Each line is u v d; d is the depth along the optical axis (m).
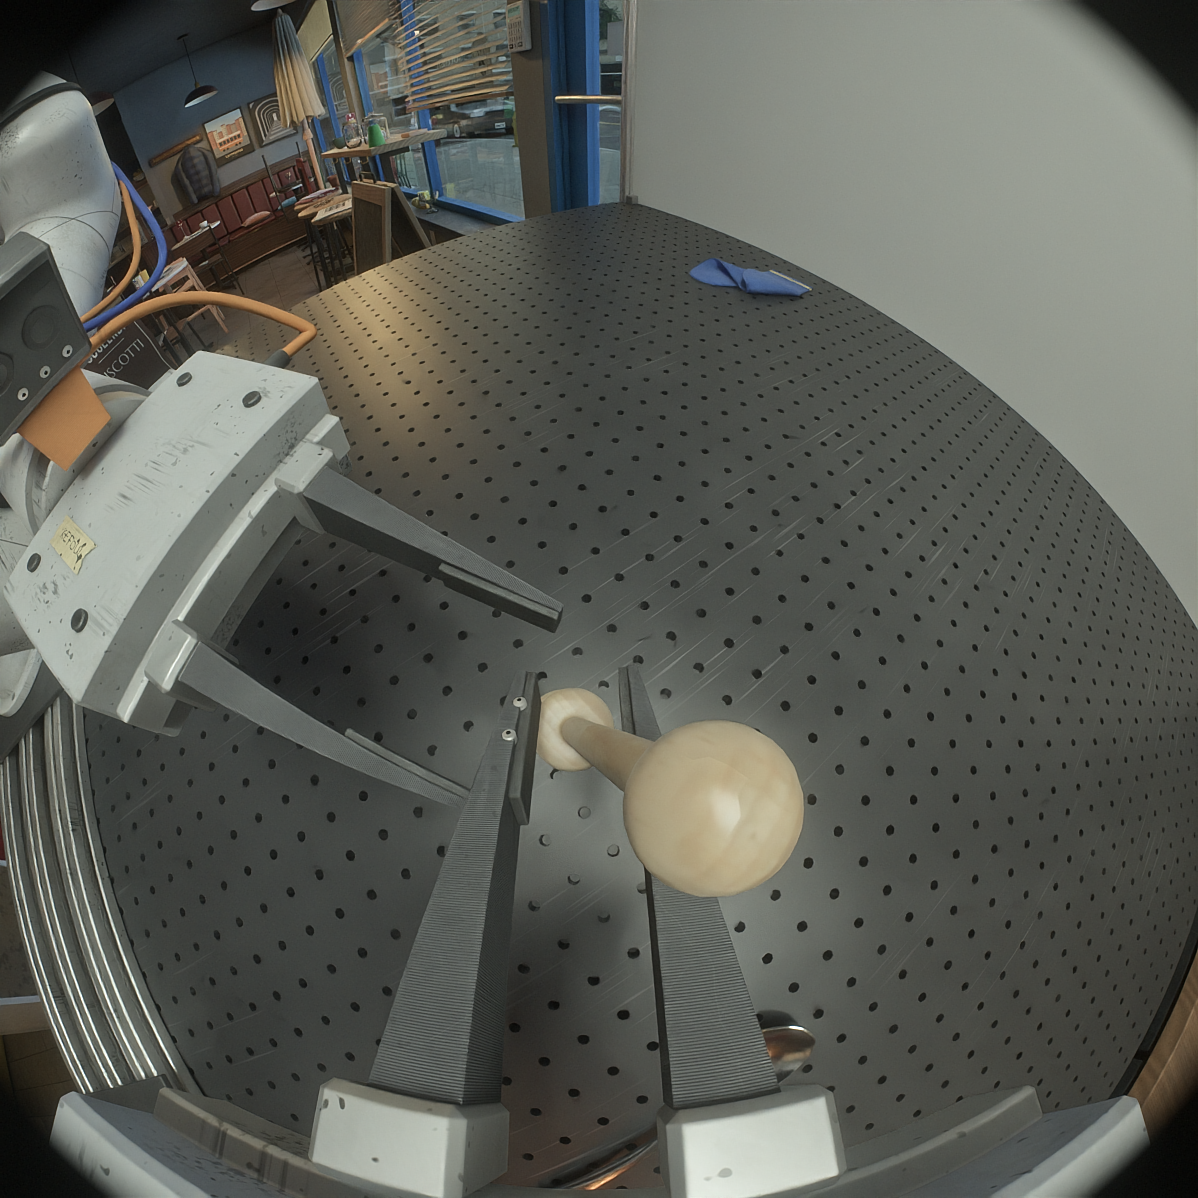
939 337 0.439
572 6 0.507
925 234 0.360
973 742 0.226
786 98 0.345
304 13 1.072
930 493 0.322
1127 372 0.241
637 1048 0.158
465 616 0.270
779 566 0.286
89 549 0.072
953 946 0.167
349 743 0.083
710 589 0.278
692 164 0.542
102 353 0.235
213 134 1.938
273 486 0.104
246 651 0.257
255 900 0.183
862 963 0.172
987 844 0.194
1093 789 0.198
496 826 0.060
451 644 0.261
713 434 0.344
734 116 0.420
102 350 0.234
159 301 0.092
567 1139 0.131
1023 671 0.246
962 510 0.315
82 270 0.103
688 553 0.290
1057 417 0.353
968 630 0.263
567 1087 0.146
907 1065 0.134
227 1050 0.130
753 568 0.286
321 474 0.107
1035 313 0.307
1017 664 0.249
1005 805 0.204
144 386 0.297
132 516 0.078
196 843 0.194
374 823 0.212
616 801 0.221
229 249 2.898
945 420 0.374
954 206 0.303
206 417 0.095
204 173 2.178
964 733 0.229
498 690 0.248
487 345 0.412
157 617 0.080
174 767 0.215
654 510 0.307
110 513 0.077
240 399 0.099
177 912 0.169
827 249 0.488
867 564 0.288
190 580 0.089
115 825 0.188
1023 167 0.201
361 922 0.185
